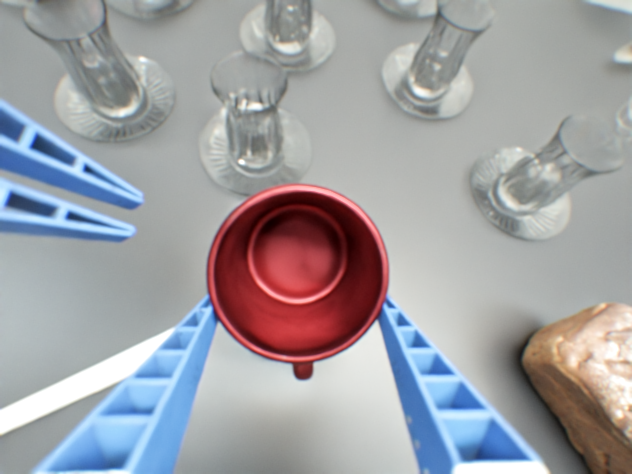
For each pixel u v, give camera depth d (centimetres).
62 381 24.5
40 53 34.8
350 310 18.1
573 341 22.9
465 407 11.4
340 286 22.8
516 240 33.9
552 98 41.6
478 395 10.9
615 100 42.9
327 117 36.4
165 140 33.0
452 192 35.0
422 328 29.6
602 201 36.9
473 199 35.0
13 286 26.8
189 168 32.3
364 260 18.4
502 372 29.1
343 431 26.0
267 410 25.9
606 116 41.7
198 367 13.5
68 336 26.0
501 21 45.6
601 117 41.5
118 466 10.5
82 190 12.2
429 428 10.3
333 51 39.9
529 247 33.8
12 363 25.0
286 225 22.6
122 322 26.9
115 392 10.5
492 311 30.9
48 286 27.1
